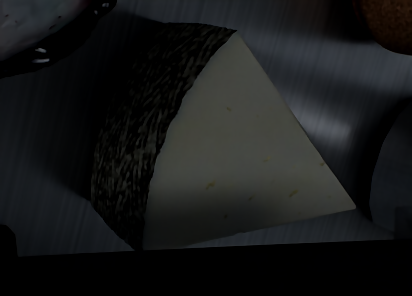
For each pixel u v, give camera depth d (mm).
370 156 354
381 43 306
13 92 217
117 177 214
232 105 206
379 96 344
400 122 340
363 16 299
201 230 213
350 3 309
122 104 226
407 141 332
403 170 330
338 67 317
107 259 53
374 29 298
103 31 231
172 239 206
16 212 230
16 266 52
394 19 282
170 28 235
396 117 342
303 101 308
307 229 338
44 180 233
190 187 204
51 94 225
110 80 239
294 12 287
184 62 204
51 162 233
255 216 227
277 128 222
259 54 281
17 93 218
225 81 202
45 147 230
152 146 197
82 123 236
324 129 323
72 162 238
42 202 235
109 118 233
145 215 196
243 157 216
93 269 51
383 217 351
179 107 193
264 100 214
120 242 263
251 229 228
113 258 53
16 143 223
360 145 346
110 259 53
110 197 219
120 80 241
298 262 50
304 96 307
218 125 205
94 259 53
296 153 232
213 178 209
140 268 50
